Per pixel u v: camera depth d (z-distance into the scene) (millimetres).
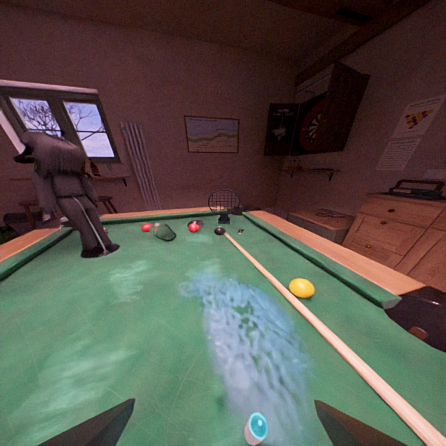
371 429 53
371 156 1529
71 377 220
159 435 172
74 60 1550
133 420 182
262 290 372
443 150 1125
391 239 1170
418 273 1064
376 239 1261
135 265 471
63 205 433
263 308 324
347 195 1806
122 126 1804
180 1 1304
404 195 1083
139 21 1479
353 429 53
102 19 1455
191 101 1956
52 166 376
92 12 1389
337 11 1243
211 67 1842
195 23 1505
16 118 1753
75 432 52
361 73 1490
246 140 2369
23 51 1445
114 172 2131
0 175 1842
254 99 2123
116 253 539
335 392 203
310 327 285
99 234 539
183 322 297
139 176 2186
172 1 1303
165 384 212
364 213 1302
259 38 1687
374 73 1403
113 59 1613
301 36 1666
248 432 144
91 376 221
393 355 242
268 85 2083
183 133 2109
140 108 1864
